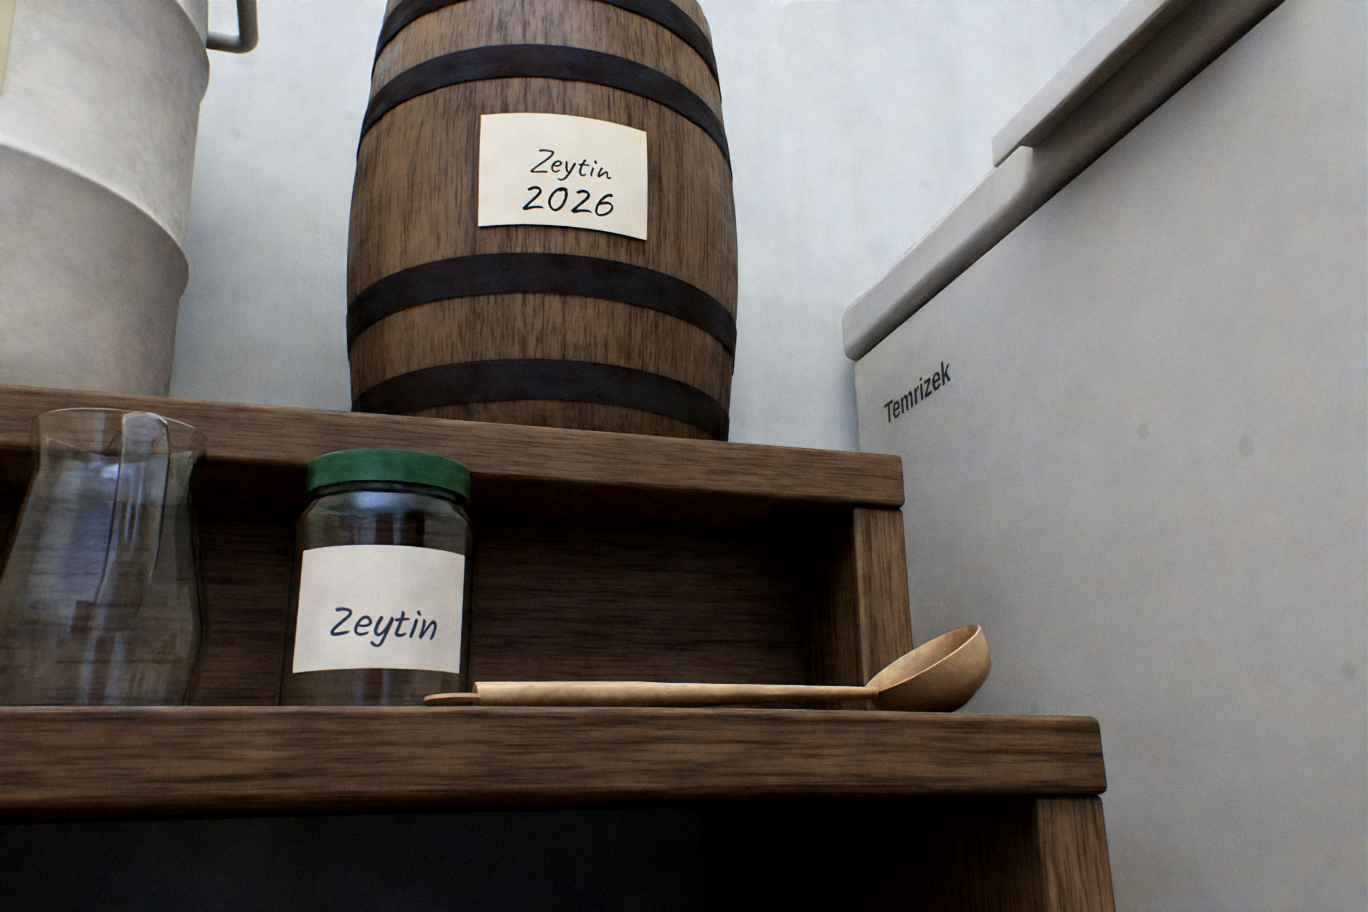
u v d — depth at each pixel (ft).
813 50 4.275
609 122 2.707
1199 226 2.322
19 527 2.352
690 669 2.664
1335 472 1.975
